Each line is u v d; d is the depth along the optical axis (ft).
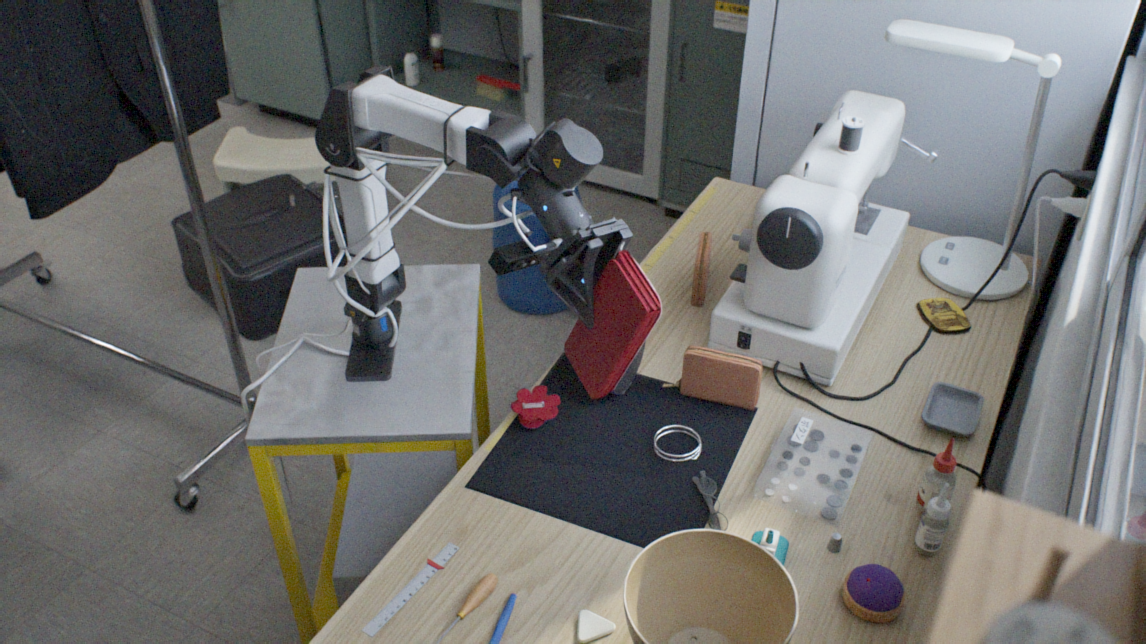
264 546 7.210
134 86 6.381
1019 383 6.587
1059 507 2.792
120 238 10.412
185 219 9.322
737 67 9.409
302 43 11.407
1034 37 5.354
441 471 6.381
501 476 4.364
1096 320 3.486
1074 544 1.040
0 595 6.843
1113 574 1.010
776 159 6.474
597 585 3.910
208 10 6.752
